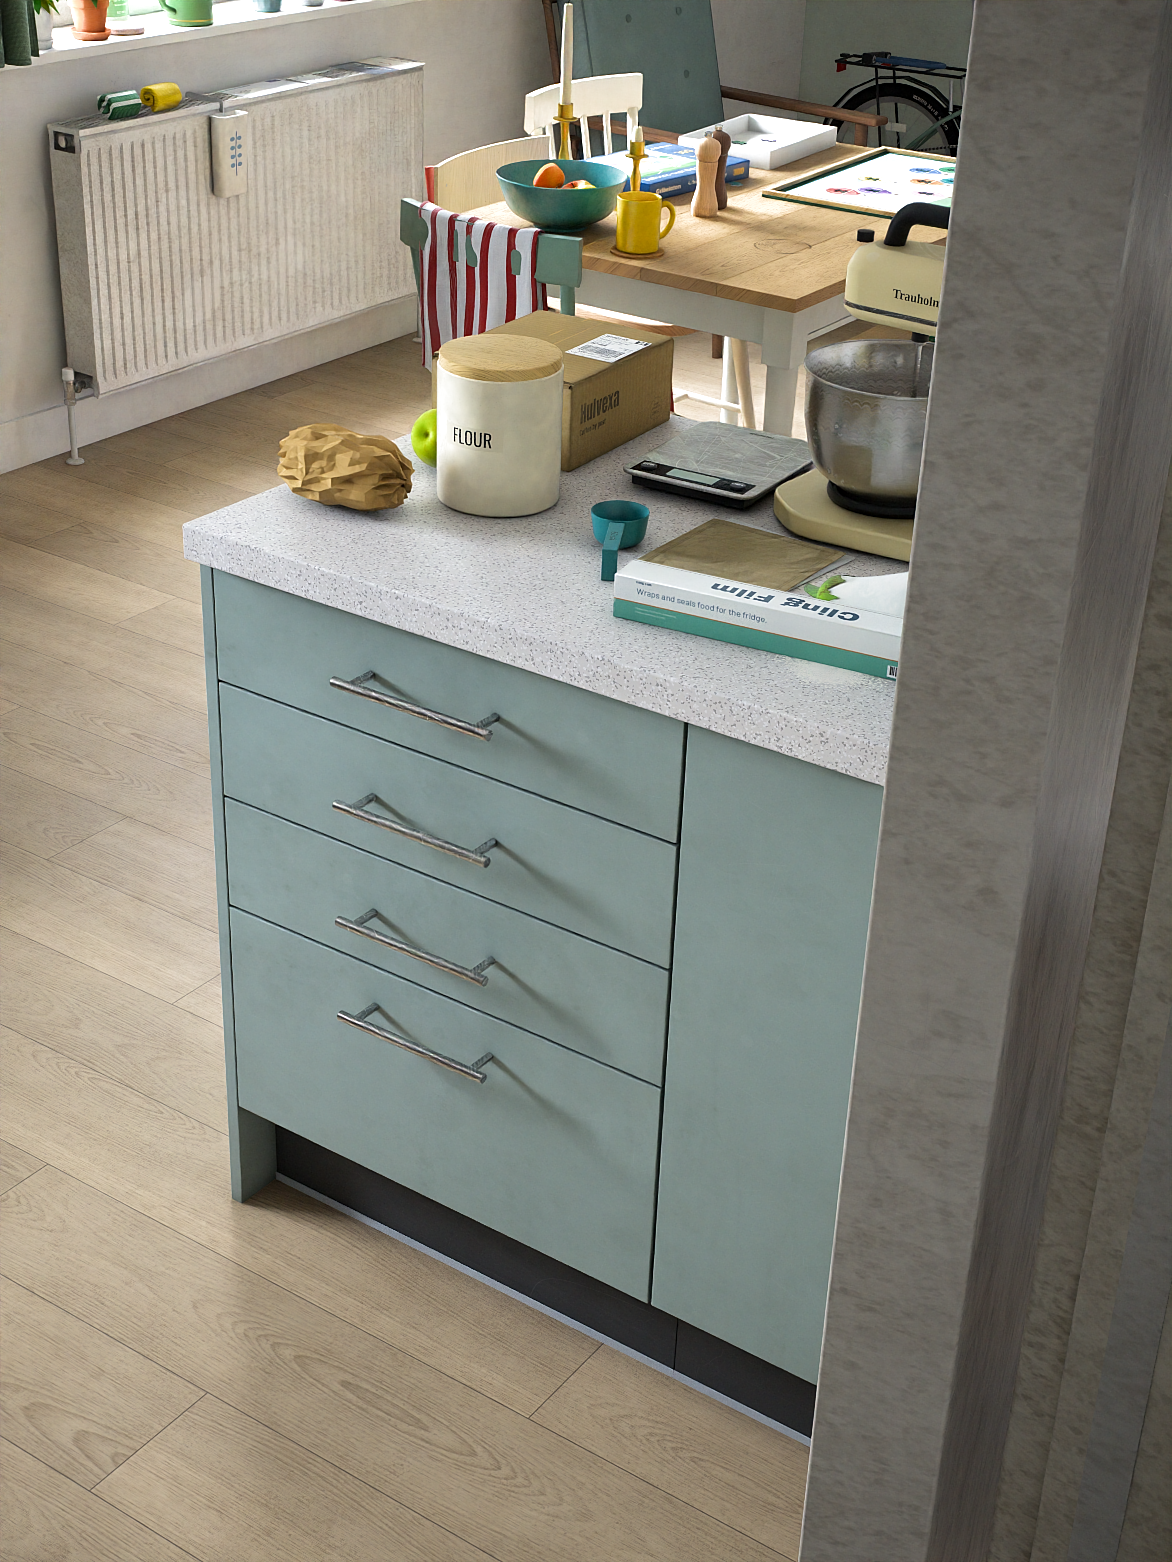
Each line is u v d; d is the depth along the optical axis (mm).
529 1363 2512
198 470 5078
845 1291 697
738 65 7161
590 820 2164
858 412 2234
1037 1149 926
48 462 5089
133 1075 2977
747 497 2375
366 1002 2463
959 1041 642
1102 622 703
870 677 2028
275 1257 2658
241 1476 2346
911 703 600
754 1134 2196
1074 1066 642
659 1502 2334
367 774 2322
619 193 4096
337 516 2344
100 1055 3016
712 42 6362
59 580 4478
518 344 2361
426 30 5813
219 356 5329
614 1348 2538
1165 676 579
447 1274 2641
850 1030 2074
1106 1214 645
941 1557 813
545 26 6239
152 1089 2951
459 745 2228
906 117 7348
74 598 4399
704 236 4130
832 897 2027
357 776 2332
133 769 3761
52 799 3657
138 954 3245
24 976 3183
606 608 2149
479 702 2190
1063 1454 689
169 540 4691
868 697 1989
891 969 639
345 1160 2698
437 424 2360
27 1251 2654
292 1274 2632
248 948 2547
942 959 632
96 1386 2457
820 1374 716
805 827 2014
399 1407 2443
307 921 2468
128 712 3954
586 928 2223
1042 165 526
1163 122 564
